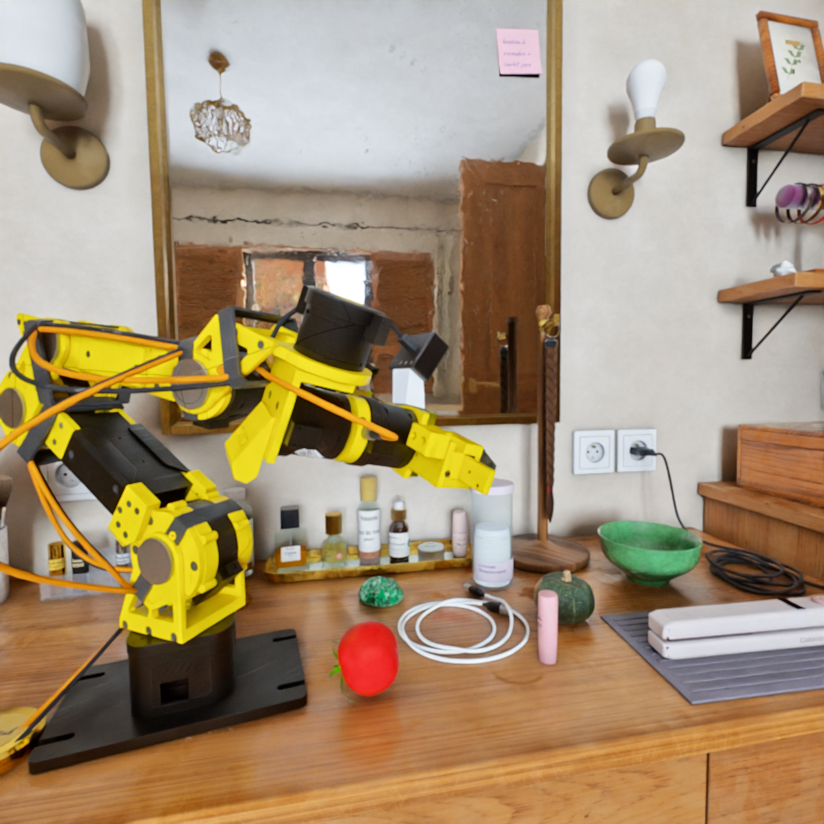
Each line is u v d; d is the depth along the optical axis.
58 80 0.578
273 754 0.374
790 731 0.412
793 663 0.479
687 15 0.871
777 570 0.691
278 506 0.787
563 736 0.389
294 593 0.658
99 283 0.719
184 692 0.420
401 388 0.429
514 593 0.650
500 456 0.854
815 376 0.970
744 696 0.432
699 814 0.423
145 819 0.320
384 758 0.369
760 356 0.943
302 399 0.350
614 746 0.381
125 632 0.560
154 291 0.733
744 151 0.909
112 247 0.719
